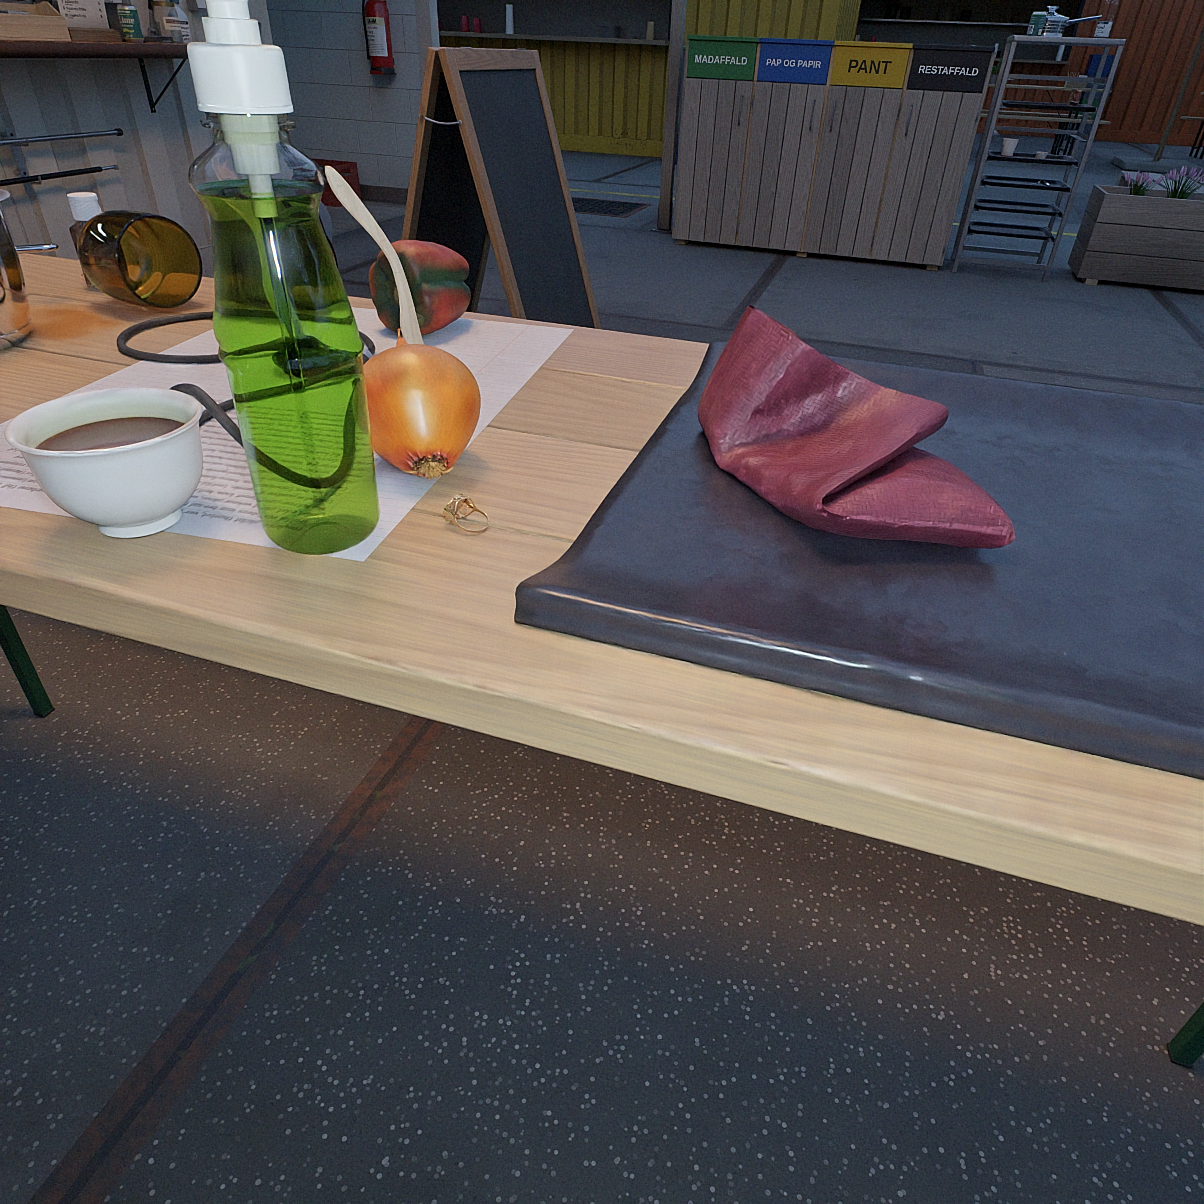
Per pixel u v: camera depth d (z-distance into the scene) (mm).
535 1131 890
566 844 1211
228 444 508
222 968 1032
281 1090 915
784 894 1153
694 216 4821
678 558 413
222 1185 838
